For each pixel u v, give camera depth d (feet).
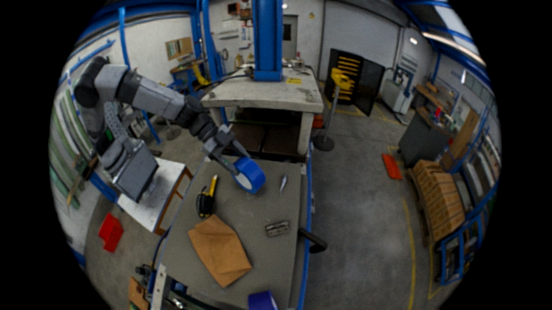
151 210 1.499
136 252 2.421
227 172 1.711
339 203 4.406
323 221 3.993
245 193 1.513
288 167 1.776
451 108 5.629
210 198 1.330
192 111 1.040
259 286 0.831
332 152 6.151
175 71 8.893
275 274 0.919
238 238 1.137
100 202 3.124
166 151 6.159
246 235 1.182
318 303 2.127
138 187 1.398
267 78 1.932
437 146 3.730
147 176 1.604
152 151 5.923
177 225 1.345
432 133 3.436
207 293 0.712
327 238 3.583
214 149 1.164
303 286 1.069
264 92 1.657
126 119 4.271
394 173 5.037
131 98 0.598
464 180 3.613
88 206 2.134
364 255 2.989
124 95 0.534
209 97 1.606
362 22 7.915
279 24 1.350
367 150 6.252
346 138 6.877
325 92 10.578
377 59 10.182
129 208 1.410
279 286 0.834
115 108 3.693
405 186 4.575
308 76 2.255
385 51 9.209
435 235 2.090
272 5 1.155
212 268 0.870
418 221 3.258
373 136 7.087
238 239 1.124
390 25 6.832
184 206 1.546
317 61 12.296
